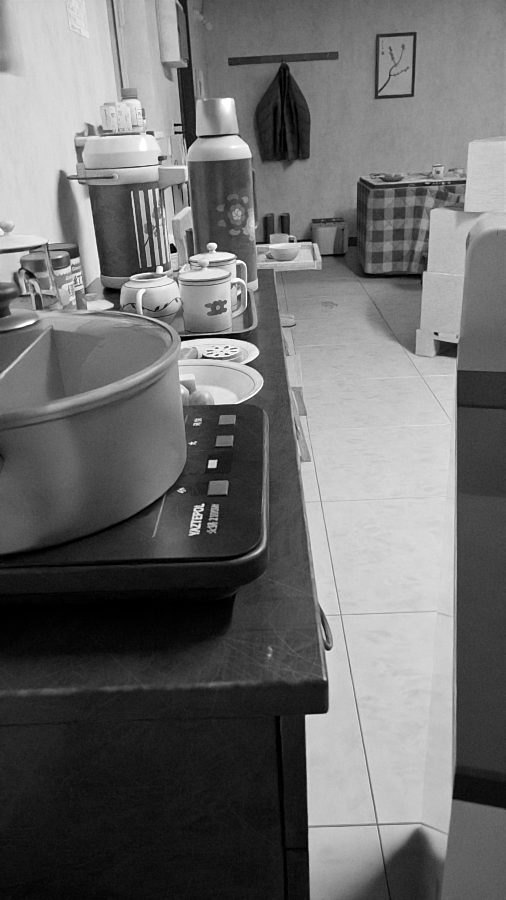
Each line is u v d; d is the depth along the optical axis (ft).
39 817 1.674
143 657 1.532
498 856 1.140
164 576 1.545
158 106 9.960
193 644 1.562
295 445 2.492
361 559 6.724
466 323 2.601
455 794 1.105
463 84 20.989
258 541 1.585
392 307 15.439
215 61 20.738
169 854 1.732
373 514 7.472
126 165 4.616
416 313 14.881
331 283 17.994
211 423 2.222
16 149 3.978
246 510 1.712
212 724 1.543
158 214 4.871
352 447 9.011
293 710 1.472
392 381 11.162
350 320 14.631
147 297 3.878
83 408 1.506
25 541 1.566
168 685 1.453
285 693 1.452
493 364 2.671
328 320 14.720
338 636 5.743
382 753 4.668
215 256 4.101
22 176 4.059
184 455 1.930
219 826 1.687
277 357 3.425
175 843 1.714
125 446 1.628
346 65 20.778
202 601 1.701
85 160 4.710
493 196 10.569
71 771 1.607
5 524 1.538
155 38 9.967
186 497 1.788
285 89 20.600
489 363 2.674
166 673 1.483
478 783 1.083
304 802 1.658
